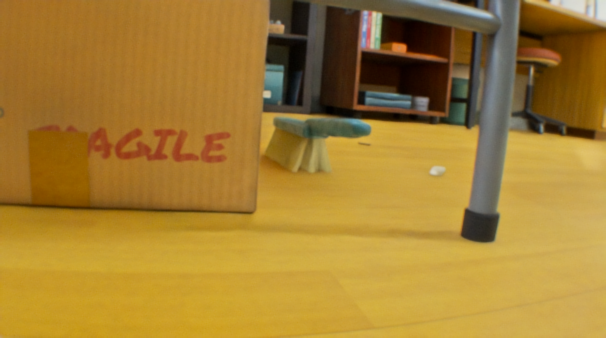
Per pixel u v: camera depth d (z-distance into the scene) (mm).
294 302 192
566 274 234
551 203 439
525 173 663
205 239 267
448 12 259
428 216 359
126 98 296
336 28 2240
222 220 309
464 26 268
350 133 407
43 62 278
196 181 318
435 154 832
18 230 242
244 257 243
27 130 283
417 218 351
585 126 2402
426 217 356
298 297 198
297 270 230
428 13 256
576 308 188
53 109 285
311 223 319
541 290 211
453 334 168
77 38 281
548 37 2696
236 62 308
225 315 175
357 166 607
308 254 255
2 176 284
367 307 191
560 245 291
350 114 2590
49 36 276
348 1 243
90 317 159
